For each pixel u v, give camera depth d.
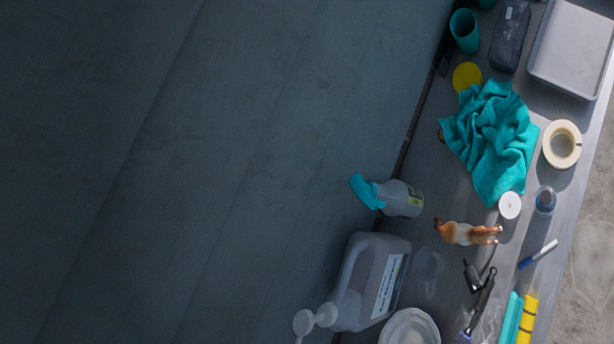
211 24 0.440
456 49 1.099
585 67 1.052
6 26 0.288
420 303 0.959
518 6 1.040
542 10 1.102
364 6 0.700
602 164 1.858
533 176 1.003
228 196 0.520
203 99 0.453
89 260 0.385
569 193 0.986
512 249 0.968
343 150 0.764
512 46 1.017
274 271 0.653
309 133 0.649
